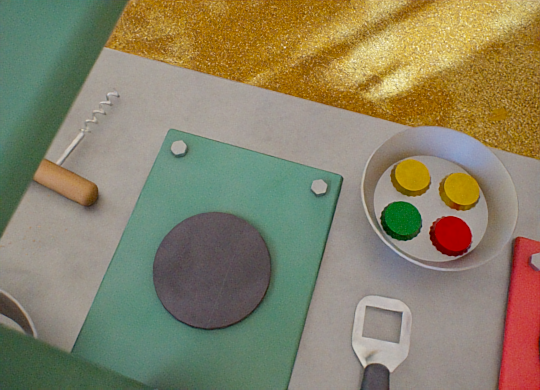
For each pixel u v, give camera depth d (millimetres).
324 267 416
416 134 439
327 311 402
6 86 89
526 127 1427
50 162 436
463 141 437
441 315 400
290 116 475
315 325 397
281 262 408
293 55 1527
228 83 490
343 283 411
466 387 379
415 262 388
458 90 1477
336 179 438
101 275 413
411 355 388
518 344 384
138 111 477
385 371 372
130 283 401
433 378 382
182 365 376
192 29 1567
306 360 387
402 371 384
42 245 423
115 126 470
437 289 409
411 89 1478
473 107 1453
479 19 1585
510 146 1402
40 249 422
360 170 452
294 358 380
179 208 427
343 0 1616
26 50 92
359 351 385
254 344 383
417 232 421
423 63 1516
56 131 93
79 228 430
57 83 90
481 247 412
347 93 1472
